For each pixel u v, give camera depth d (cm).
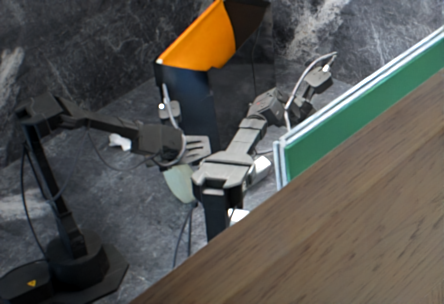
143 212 275.8
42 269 251.7
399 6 292.0
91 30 297.9
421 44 170.3
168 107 262.2
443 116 70.1
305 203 63.7
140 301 57.6
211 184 213.1
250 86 301.1
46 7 282.8
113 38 305.4
